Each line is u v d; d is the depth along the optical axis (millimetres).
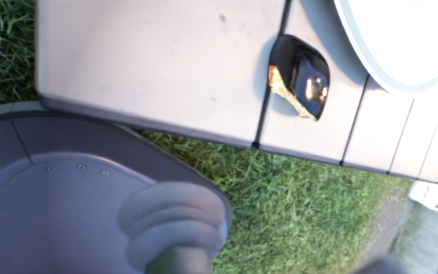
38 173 370
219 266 935
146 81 95
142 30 90
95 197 420
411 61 189
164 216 60
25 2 452
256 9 113
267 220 1025
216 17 103
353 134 194
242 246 959
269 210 1014
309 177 1113
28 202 374
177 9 94
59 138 388
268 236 1061
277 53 119
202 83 108
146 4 88
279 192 1015
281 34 128
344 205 1387
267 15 117
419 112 257
